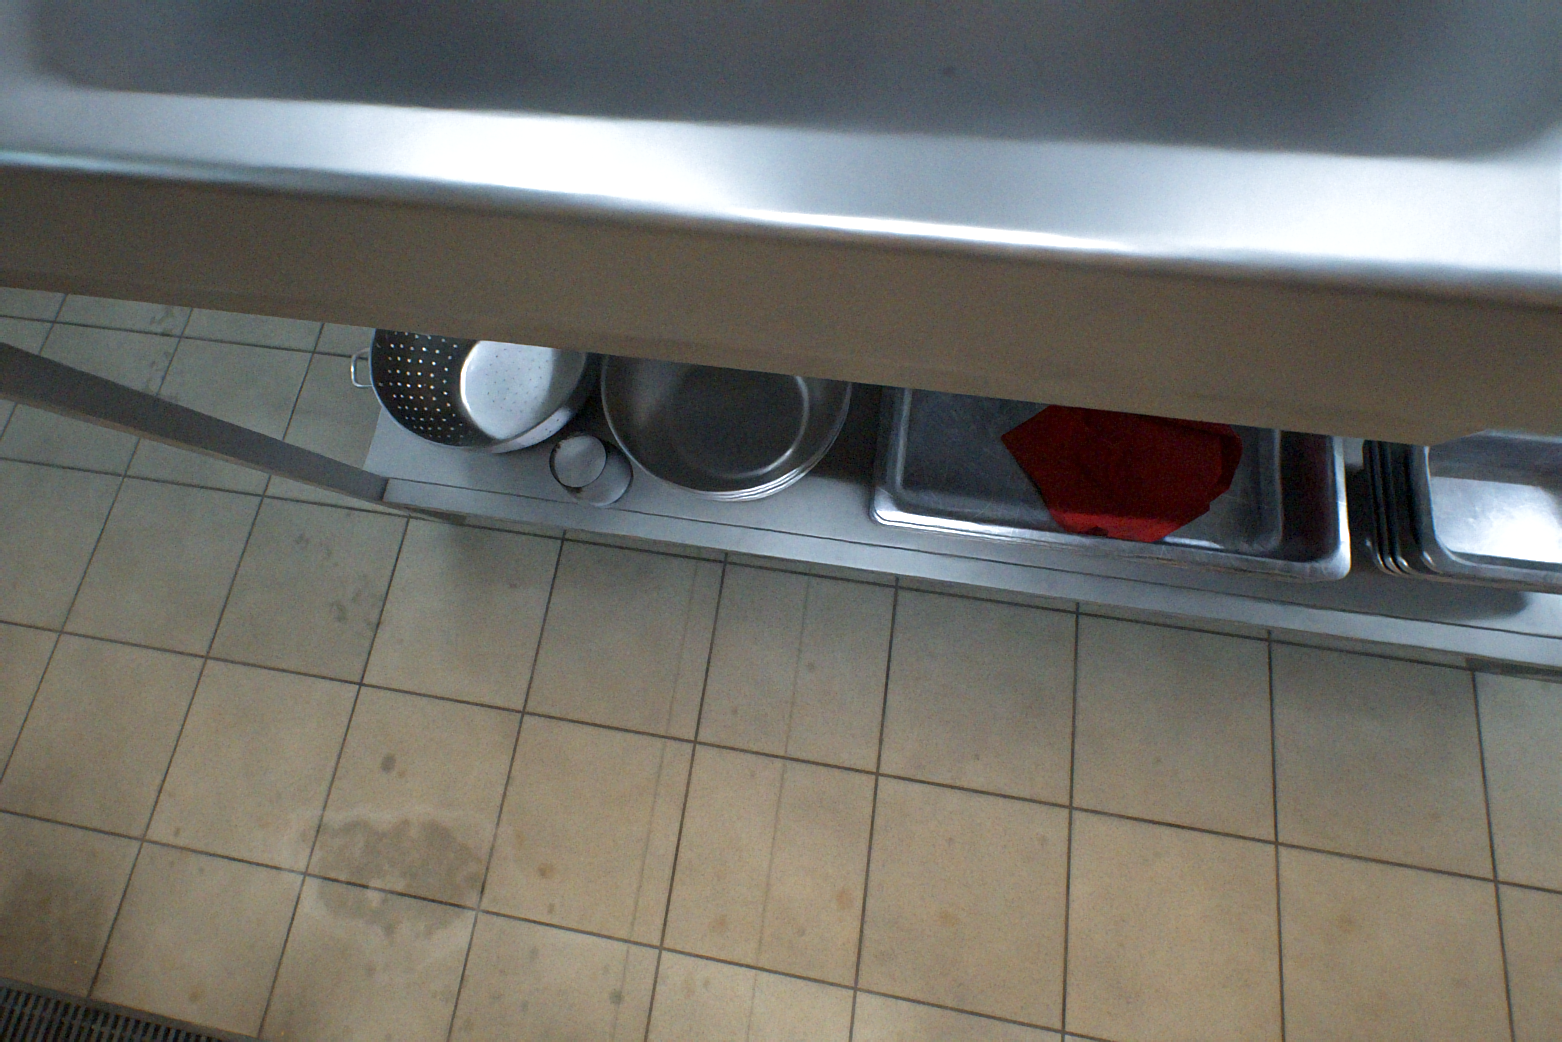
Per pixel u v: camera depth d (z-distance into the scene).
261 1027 0.819
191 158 0.088
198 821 0.887
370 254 0.102
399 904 0.843
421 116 0.087
